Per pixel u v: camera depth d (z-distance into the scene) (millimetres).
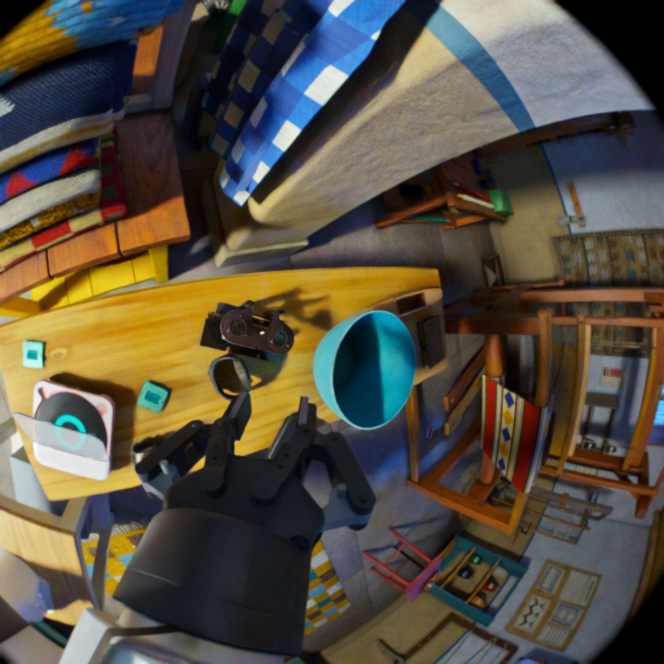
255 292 403
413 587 1004
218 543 65
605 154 598
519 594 1099
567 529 1398
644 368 840
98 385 293
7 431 388
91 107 84
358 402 451
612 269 1033
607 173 691
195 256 859
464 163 926
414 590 1024
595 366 1417
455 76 129
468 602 1283
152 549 60
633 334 938
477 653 696
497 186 1847
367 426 377
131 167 315
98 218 276
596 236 1090
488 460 1133
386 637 1341
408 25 94
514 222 1862
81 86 63
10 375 215
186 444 146
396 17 94
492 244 2167
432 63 121
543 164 1279
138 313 320
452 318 981
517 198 1715
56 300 547
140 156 319
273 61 192
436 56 110
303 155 327
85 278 592
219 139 386
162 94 277
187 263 847
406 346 421
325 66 141
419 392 1503
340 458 135
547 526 1656
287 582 63
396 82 162
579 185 1044
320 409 473
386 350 456
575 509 1535
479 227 1995
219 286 375
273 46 167
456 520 2141
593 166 798
